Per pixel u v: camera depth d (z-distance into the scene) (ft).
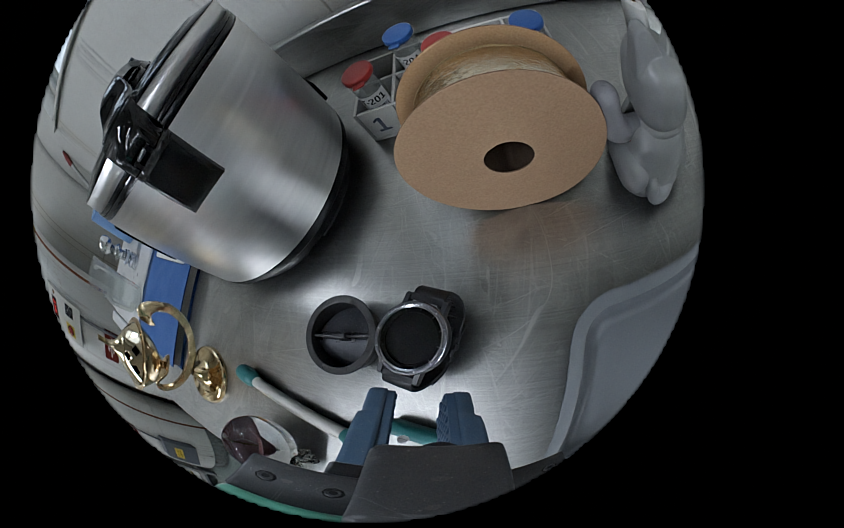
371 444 0.221
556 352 0.557
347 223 1.076
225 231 0.820
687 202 0.435
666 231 0.480
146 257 2.410
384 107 1.020
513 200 0.758
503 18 0.926
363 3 1.257
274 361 0.962
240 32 0.775
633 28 0.281
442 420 0.305
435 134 0.576
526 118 0.509
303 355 0.918
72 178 4.173
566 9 0.964
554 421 0.446
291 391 0.869
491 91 0.469
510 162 0.697
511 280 0.713
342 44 1.484
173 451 2.502
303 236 0.976
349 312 0.896
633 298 0.430
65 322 1.903
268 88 0.821
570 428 0.374
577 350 0.460
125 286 2.578
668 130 0.363
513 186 0.702
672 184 0.476
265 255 0.939
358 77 0.965
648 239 0.519
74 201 4.187
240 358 1.046
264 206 0.852
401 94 0.673
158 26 1.445
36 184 2.779
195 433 3.630
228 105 0.713
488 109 0.505
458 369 0.671
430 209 0.934
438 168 0.668
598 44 0.818
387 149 1.133
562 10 0.974
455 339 0.692
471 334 0.702
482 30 0.504
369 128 1.117
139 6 1.249
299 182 0.912
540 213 0.745
